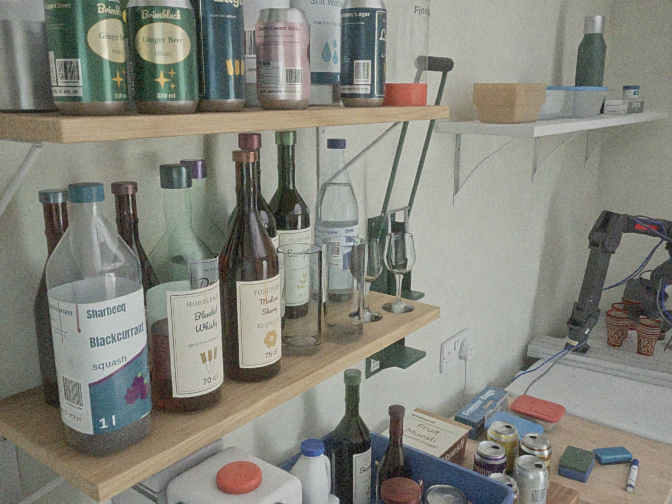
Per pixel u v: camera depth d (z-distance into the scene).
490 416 1.690
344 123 0.807
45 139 0.535
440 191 1.551
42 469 0.825
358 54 0.883
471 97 1.602
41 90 0.648
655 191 2.441
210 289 0.710
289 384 0.805
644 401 1.835
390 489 1.092
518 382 1.953
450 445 1.397
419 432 1.450
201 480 0.667
